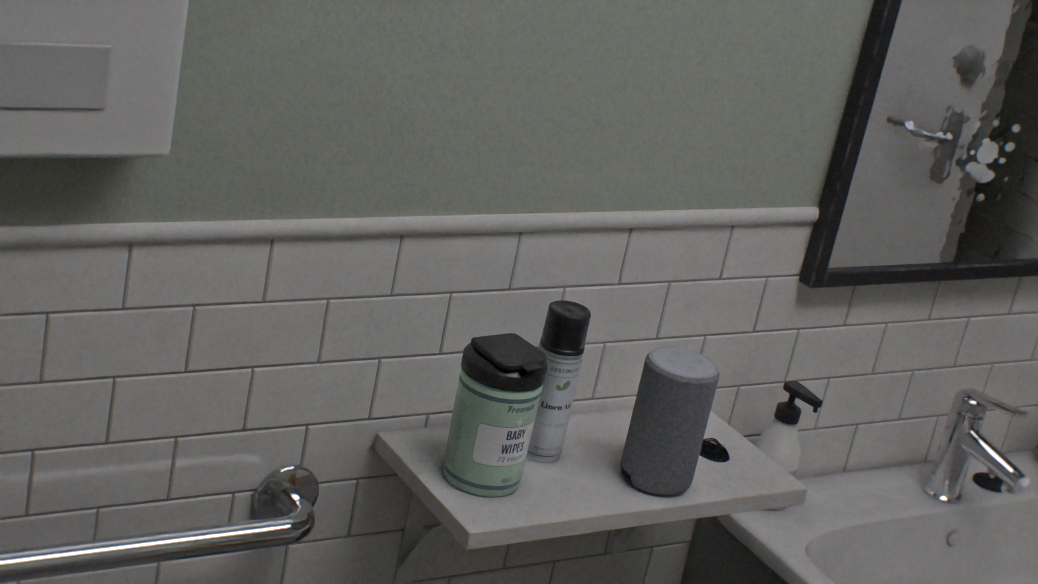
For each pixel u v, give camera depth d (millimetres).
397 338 2007
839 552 2351
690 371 1987
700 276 2202
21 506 1852
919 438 2547
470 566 2209
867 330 2397
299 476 2006
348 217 1907
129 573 1955
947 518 2449
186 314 1856
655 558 2373
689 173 2124
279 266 1889
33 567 1787
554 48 1951
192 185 1798
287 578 2070
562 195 2041
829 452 2461
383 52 1845
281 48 1785
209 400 1915
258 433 1965
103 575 1939
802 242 2267
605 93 2012
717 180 2151
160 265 1817
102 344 1821
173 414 1899
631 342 2191
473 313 2047
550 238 2058
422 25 1856
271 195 1849
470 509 1921
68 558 1806
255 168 1826
